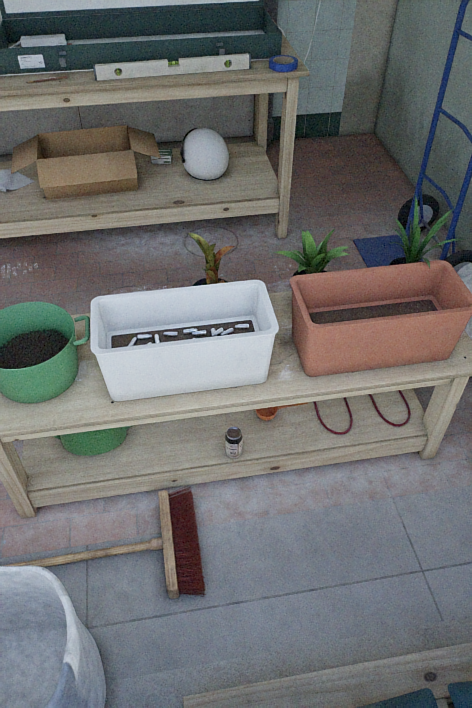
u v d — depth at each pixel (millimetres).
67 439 1749
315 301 1600
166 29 2515
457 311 1450
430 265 1585
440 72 2756
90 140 2754
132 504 1812
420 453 1929
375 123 3572
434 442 1863
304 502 1817
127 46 2212
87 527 1758
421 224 2804
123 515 1786
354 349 1502
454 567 1671
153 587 1631
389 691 1324
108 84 2157
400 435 1850
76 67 2235
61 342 1573
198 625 1559
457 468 1905
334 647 1521
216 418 1897
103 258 2705
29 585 1332
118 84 2162
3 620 1482
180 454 1799
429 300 1648
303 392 1528
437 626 1557
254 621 1566
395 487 1855
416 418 1897
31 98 2183
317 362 1517
